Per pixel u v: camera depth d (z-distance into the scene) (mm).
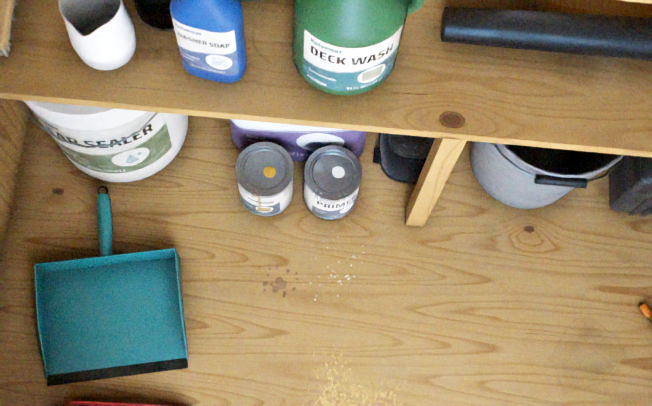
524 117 1302
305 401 1607
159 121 1536
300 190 1734
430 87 1308
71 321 1623
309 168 1619
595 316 1690
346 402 1611
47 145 1731
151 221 1696
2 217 1641
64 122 1420
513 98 1311
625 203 1705
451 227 1729
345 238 1709
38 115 1453
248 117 1282
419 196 1559
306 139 1635
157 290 1650
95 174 1684
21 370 1593
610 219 1754
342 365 1631
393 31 1148
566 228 1743
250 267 1679
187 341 1628
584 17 1288
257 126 1600
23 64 1280
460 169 1769
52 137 1591
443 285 1691
